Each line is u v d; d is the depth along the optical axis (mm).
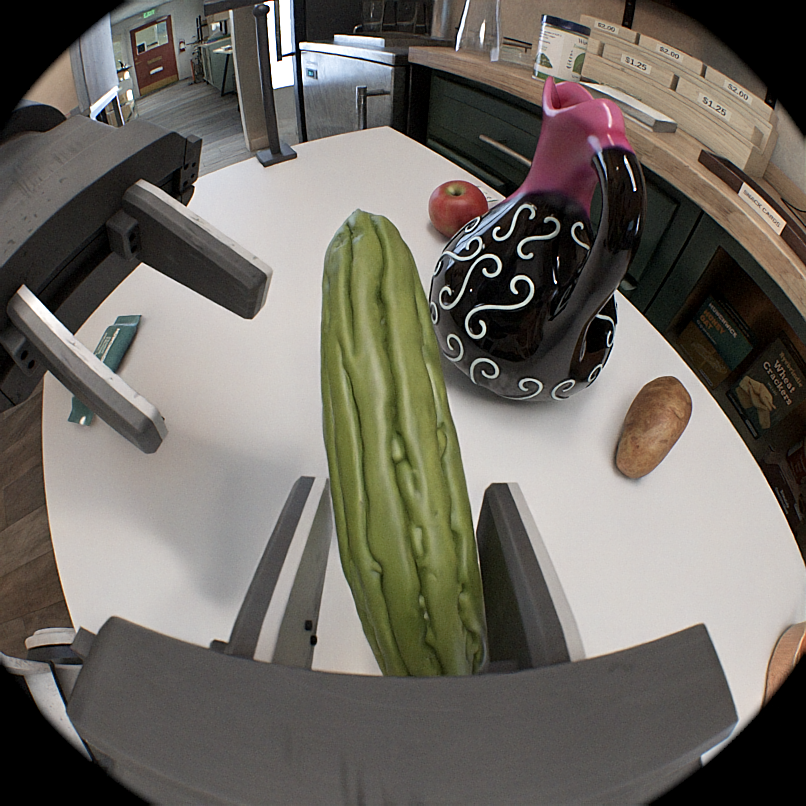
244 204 469
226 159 2092
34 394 1092
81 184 68
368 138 600
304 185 494
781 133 312
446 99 580
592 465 285
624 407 316
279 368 324
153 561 229
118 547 230
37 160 63
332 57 717
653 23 402
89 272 95
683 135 379
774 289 266
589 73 496
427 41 643
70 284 90
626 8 422
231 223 443
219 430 290
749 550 234
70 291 90
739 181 248
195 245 95
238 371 321
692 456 290
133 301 368
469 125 576
